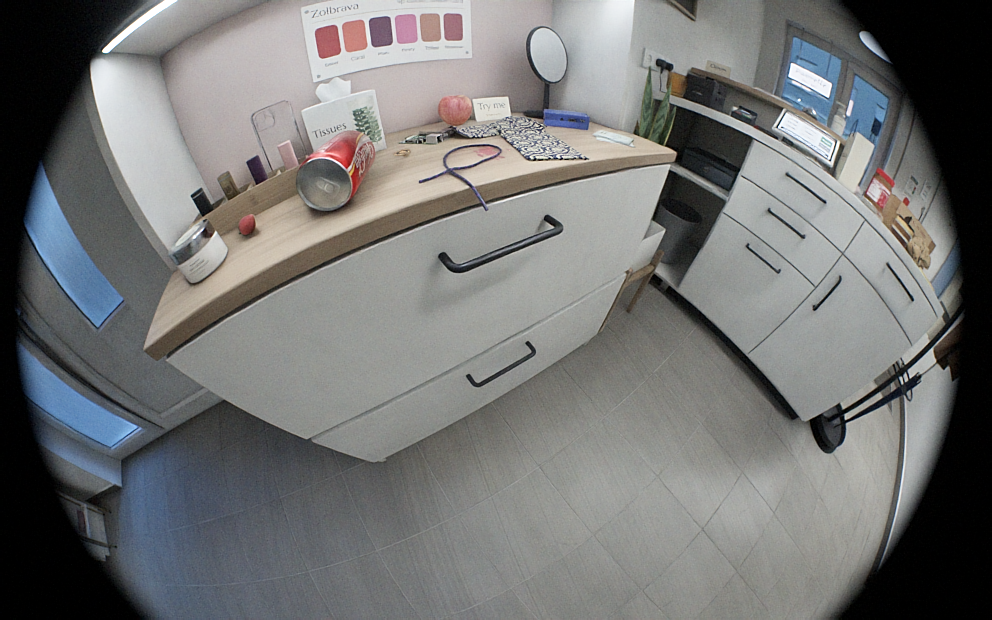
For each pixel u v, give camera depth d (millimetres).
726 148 890
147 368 493
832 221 359
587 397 901
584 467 740
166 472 527
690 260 1249
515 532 618
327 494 668
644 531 570
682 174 836
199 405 743
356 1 224
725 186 754
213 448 690
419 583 500
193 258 168
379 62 348
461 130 425
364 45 306
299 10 185
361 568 512
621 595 433
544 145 350
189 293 177
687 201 1267
